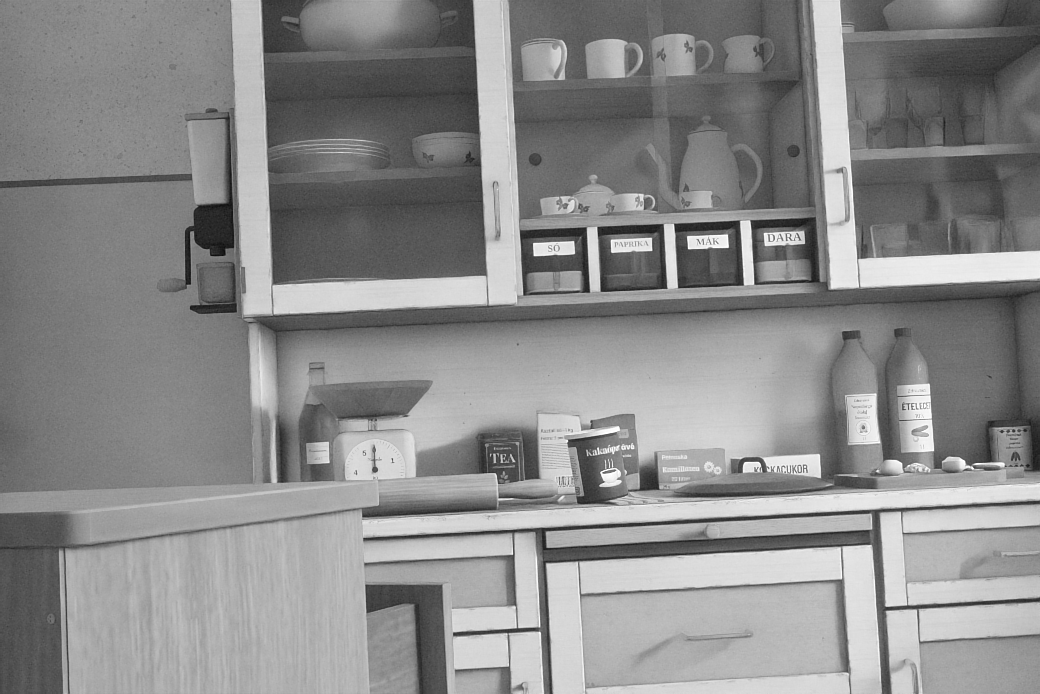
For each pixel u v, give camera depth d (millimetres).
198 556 1095
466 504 2160
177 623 1067
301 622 1215
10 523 978
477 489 2158
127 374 2630
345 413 2291
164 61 2672
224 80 2676
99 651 989
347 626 1280
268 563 1178
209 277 2649
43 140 2650
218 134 2451
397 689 1410
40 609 968
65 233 2641
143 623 1033
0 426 2611
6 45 2658
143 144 2659
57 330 2628
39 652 967
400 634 1423
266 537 1178
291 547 1209
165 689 1049
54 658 961
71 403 2621
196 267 2649
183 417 2630
